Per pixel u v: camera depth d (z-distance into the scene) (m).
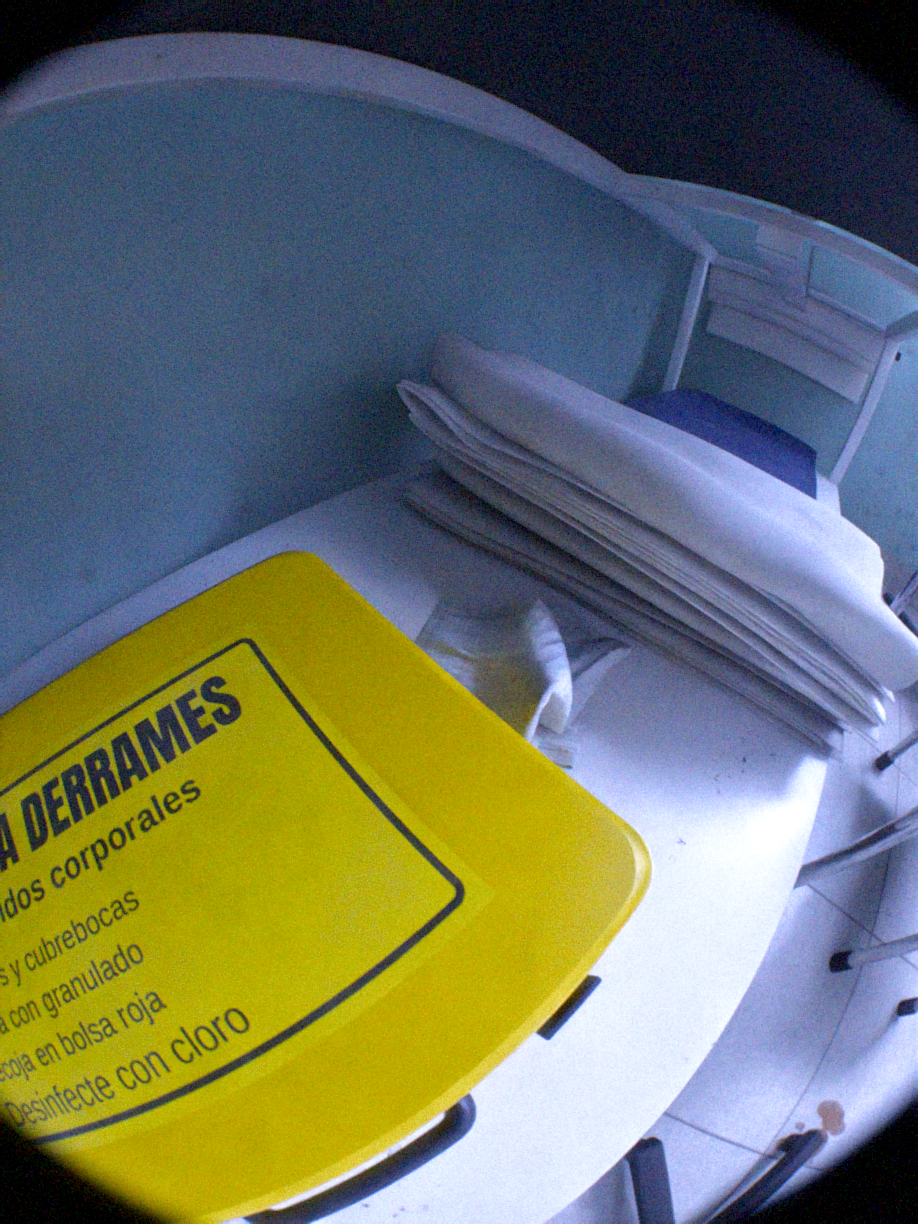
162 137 0.141
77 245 0.162
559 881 0.102
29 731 0.110
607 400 0.420
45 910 0.068
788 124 0.097
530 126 0.246
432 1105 0.054
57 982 0.053
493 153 0.340
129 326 0.243
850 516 0.862
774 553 0.208
